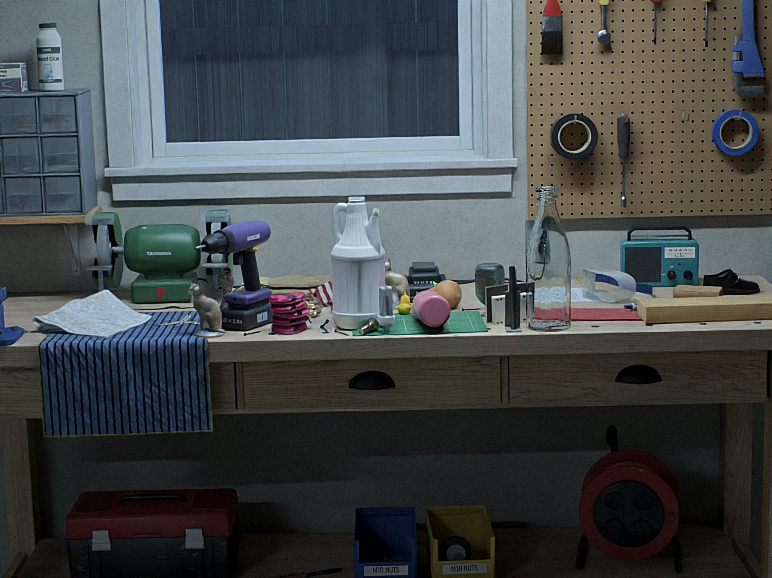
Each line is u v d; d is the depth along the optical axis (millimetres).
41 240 3974
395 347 3384
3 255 3982
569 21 3840
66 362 3385
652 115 3884
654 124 3888
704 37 3846
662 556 3833
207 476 4093
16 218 3791
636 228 3847
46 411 3405
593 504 3717
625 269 3847
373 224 3417
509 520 4113
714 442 4070
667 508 3687
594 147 3839
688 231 3839
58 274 3991
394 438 4071
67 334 3476
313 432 4069
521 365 3448
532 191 3922
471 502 4104
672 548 3885
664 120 3886
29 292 3984
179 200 3953
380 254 3430
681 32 3844
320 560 3863
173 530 3694
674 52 3854
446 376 3453
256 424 4065
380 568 3653
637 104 3879
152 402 3401
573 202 3927
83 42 3878
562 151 3841
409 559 3844
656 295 3751
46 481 4098
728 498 3985
